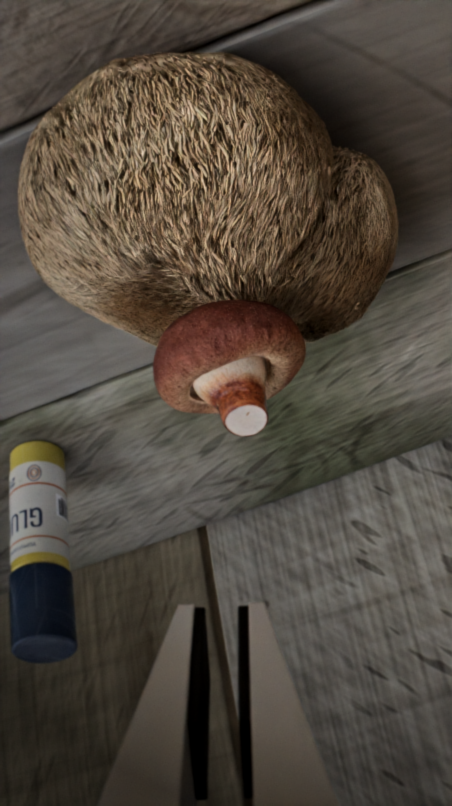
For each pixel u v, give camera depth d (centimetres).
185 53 29.2
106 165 27.7
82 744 46.8
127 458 46.3
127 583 52.4
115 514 49.6
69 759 46.4
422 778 41.8
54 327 38.8
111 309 31.2
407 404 48.8
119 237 29.0
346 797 42.0
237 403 29.6
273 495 51.9
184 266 30.7
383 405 48.3
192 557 52.4
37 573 38.7
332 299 33.4
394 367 46.3
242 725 13.9
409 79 34.4
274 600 49.5
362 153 36.4
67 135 27.8
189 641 15.6
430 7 32.4
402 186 38.1
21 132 32.0
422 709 43.9
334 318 34.5
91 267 29.8
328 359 44.6
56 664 50.2
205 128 27.8
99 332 39.6
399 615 47.2
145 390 43.0
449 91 35.3
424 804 41.0
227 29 31.1
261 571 50.8
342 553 50.3
